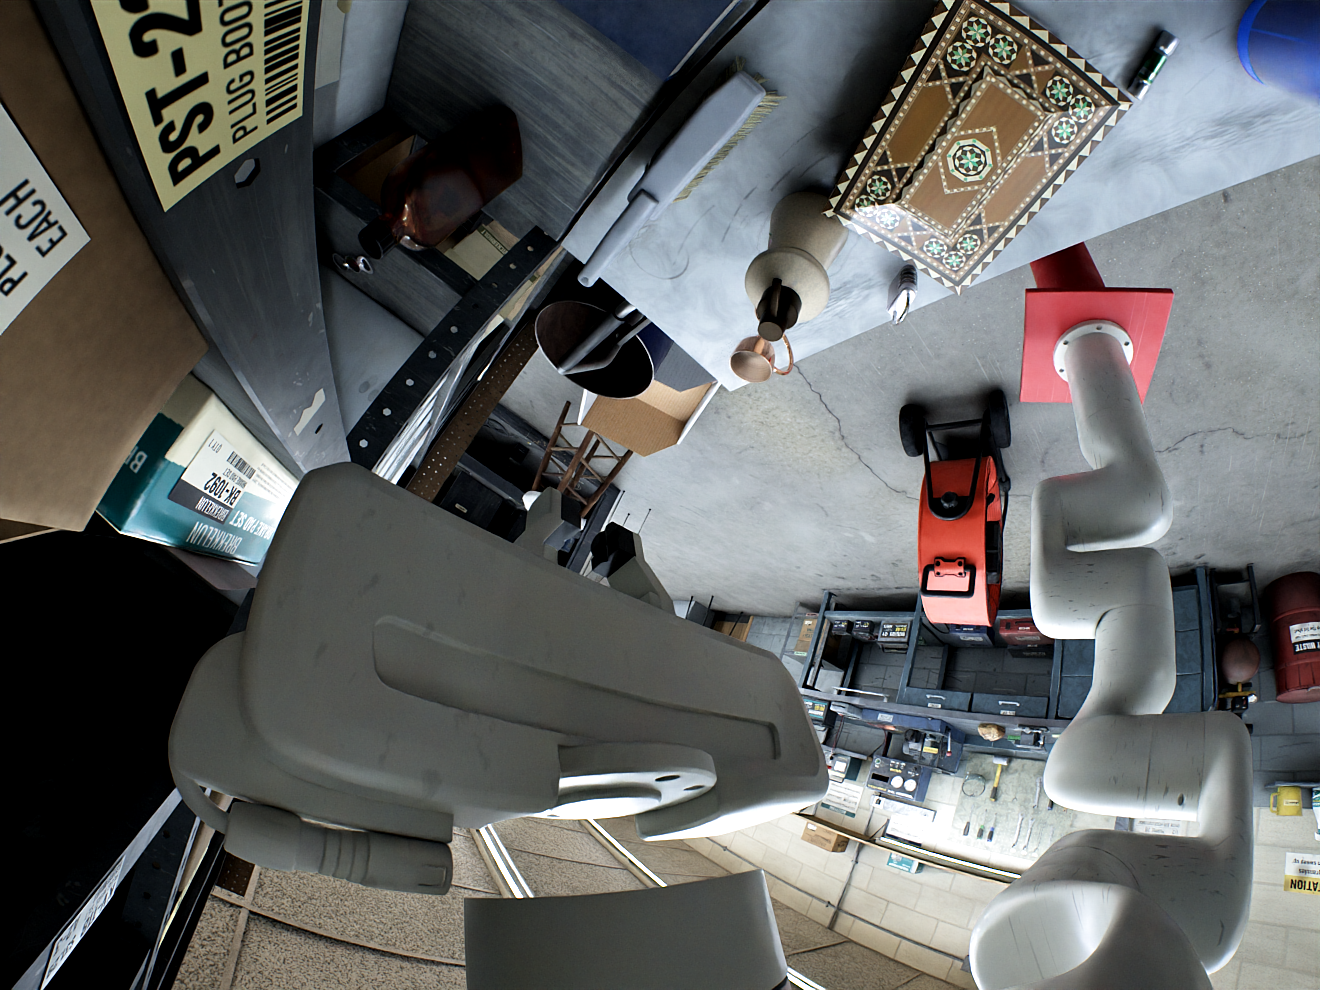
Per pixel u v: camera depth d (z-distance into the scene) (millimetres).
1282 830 727
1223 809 115
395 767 64
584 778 89
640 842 3360
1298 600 1027
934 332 1355
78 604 224
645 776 94
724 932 62
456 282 444
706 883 69
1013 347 1246
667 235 459
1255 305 630
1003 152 206
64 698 134
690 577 4770
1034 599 387
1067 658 1904
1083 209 249
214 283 54
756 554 3561
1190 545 1429
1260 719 1113
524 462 3533
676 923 61
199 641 391
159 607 374
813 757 150
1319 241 394
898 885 2268
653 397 2316
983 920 139
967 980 1485
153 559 398
